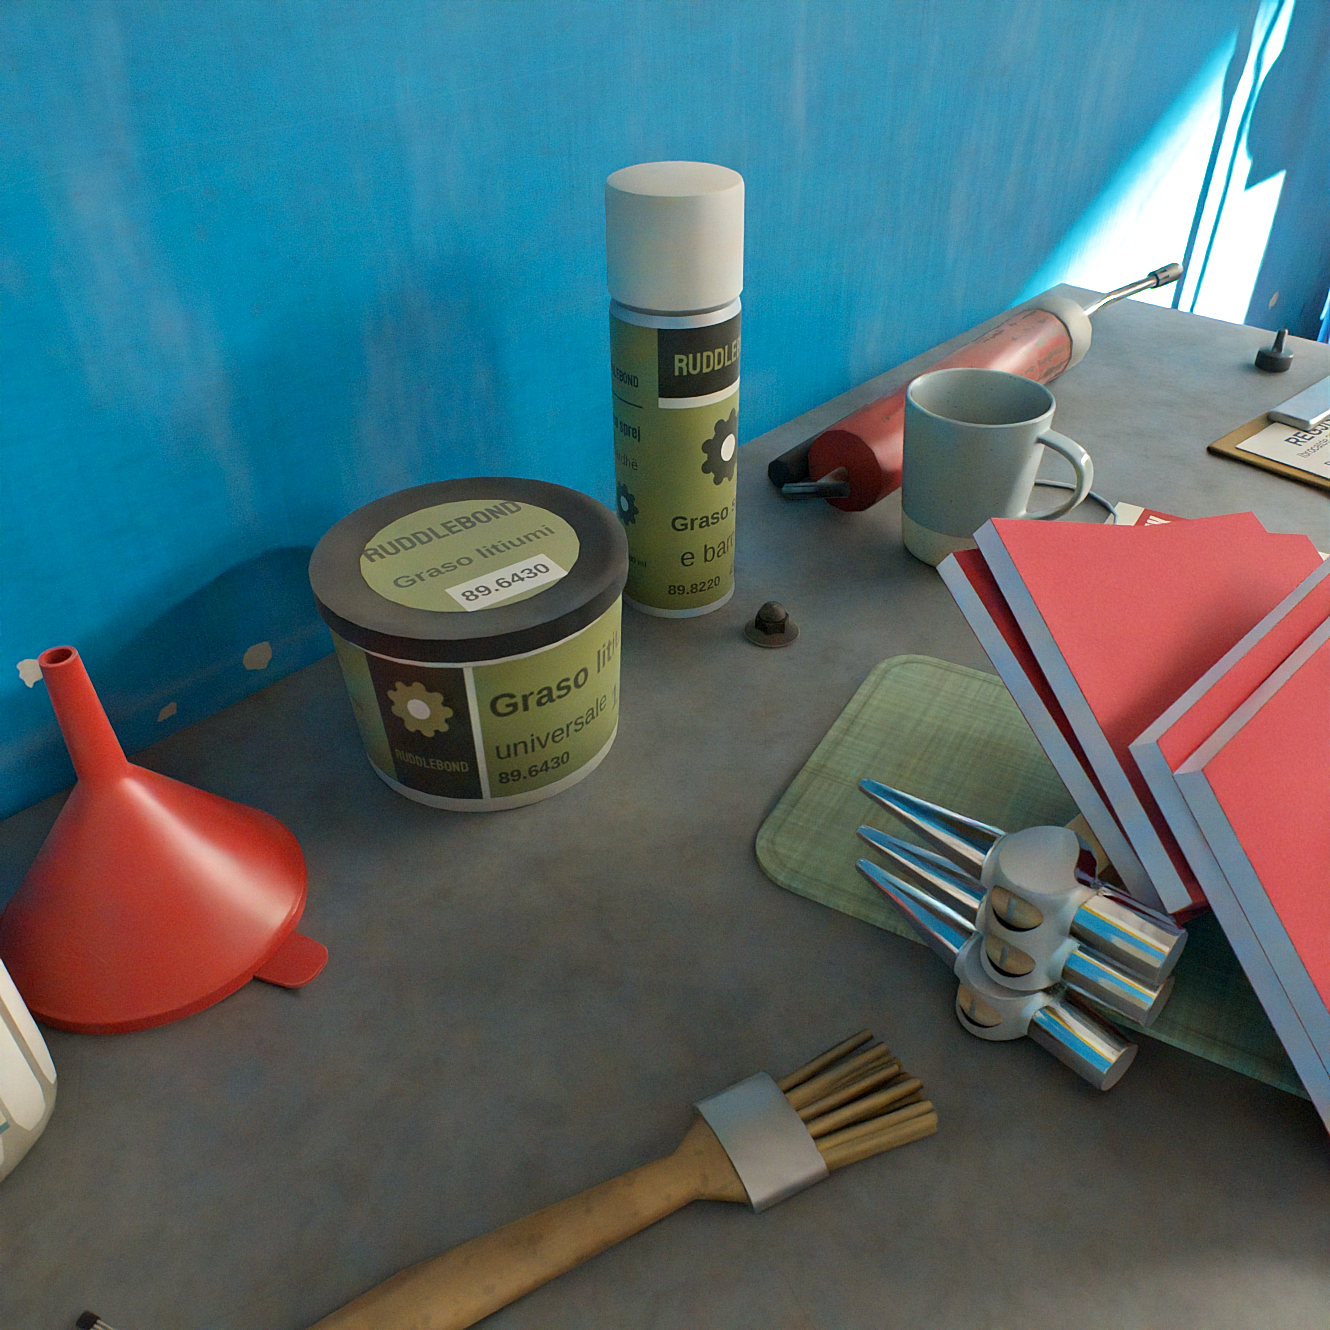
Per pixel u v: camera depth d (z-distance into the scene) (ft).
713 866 1.538
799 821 1.589
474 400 1.978
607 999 1.366
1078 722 1.264
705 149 2.146
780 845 1.552
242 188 1.536
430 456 1.957
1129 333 3.103
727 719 1.790
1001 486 1.991
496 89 1.763
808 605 2.047
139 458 1.581
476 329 1.920
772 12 2.131
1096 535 1.449
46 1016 1.331
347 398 1.789
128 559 1.628
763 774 1.685
